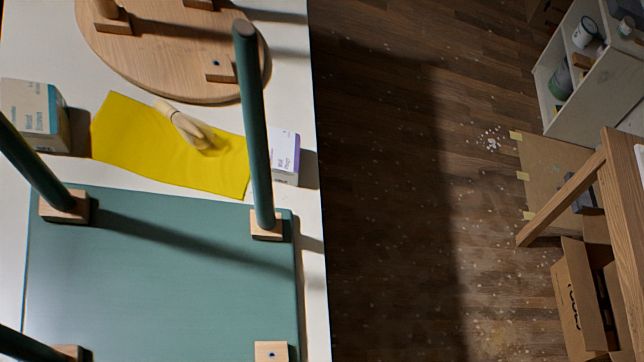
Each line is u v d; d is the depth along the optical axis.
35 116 0.686
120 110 0.786
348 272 1.685
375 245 1.767
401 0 2.154
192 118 0.845
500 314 1.982
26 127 0.677
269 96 0.931
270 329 0.800
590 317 1.814
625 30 1.874
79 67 0.774
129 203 0.742
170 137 0.817
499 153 2.222
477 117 2.209
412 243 1.852
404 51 2.085
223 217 0.808
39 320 0.650
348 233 1.724
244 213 0.828
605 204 1.554
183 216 0.776
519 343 1.993
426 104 2.071
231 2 0.918
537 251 2.184
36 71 0.742
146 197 0.756
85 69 0.777
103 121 0.770
